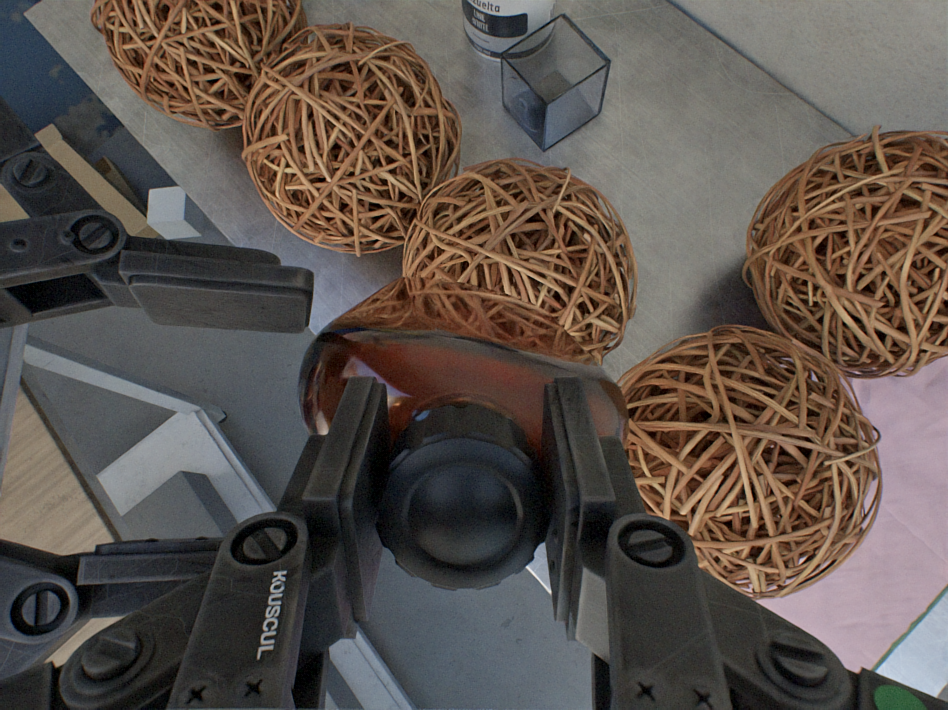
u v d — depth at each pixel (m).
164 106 0.576
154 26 0.513
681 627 0.072
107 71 0.712
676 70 0.657
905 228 0.400
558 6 0.690
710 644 0.070
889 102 0.579
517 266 0.400
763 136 0.629
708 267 0.595
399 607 1.344
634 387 0.451
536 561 0.535
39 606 0.111
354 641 1.203
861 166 0.425
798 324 0.470
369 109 0.473
